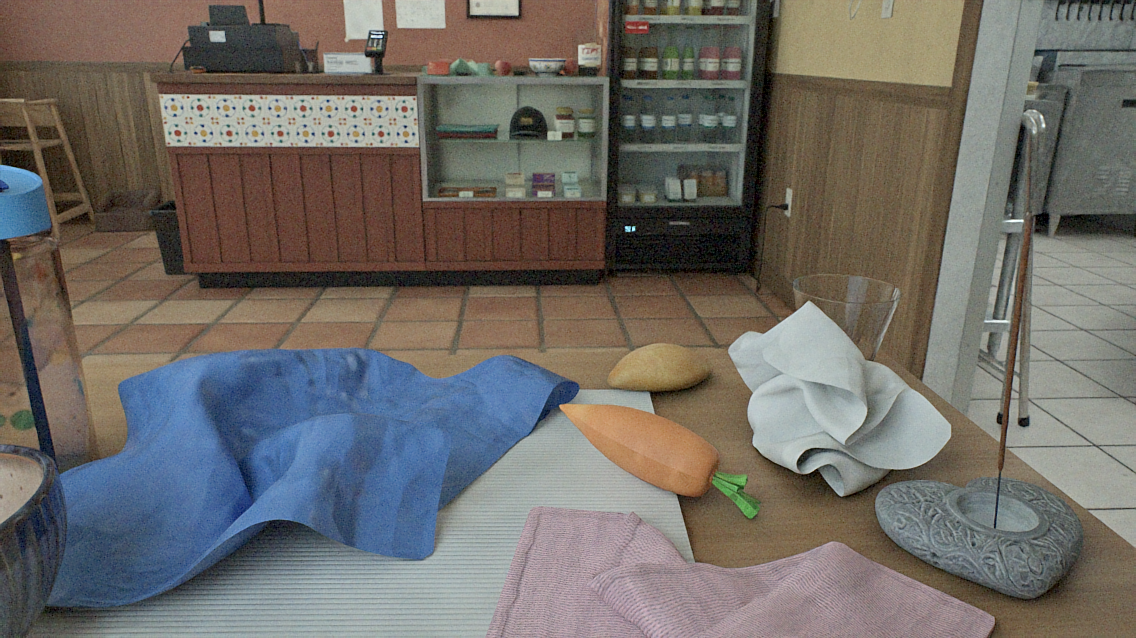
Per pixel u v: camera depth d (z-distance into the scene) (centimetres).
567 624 37.9
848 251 275.9
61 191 486.5
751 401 57.7
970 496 46.7
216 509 44.9
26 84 466.9
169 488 45.5
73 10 456.1
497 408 58.6
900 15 237.6
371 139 334.9
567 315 324.0
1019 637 38.7
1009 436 224.2
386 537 42.9
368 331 304.0
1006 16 196.4
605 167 344.6
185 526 44.0
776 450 53.2
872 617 38.5
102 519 45.4
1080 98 439.3
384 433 45.3
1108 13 473.8
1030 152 203.1
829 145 291.9
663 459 48.4
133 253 415.9
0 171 48.6
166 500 45.2
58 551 35.4
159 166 485.2
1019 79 201.0
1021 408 226.4
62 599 39.5
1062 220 517.5
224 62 334.5
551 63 332.2
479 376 61.3
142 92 471.6
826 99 294.7
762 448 55.7
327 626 38.3
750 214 368.7
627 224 368.0
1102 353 287.3
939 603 40.4
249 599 40.2
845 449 50.8
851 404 53.3
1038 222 510.8
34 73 465.0
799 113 322.9
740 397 65.2
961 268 216.3
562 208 349.5
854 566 41.2
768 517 48.4
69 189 486.4
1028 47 198.7
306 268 350.0
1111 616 40.2
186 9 459.3
